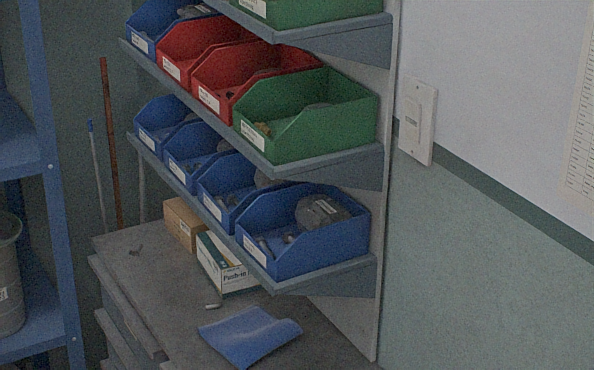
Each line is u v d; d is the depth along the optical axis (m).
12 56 2.135
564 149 1.027
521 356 1.190
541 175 1.074
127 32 1.687
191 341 1.575
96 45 2.232
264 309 1.650
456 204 1.238
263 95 1.359
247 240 1.410
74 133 2.303
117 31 2.245
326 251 1.380
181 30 1.581
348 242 1.397
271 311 1.655
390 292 1.450
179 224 1.834
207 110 1.428
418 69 1.242
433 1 1.178
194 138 1.692
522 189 1.110
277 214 1.474
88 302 2.549
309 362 1.530
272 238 1.460
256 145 1.297
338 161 1.296
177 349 1.555
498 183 1.148
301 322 1.628
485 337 1.251
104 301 1.914
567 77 1.000
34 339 1.980
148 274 1.755
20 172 1.776
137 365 1.767
